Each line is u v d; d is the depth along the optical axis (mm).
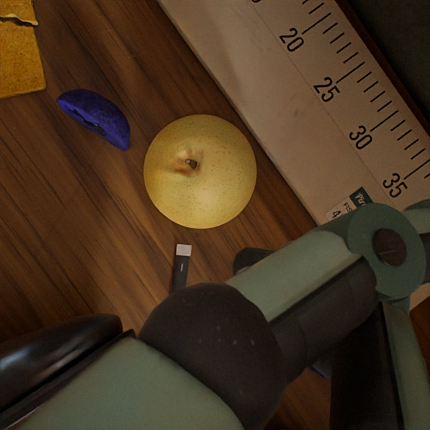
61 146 301
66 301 301
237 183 236
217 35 297
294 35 301
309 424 316
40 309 300
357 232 52
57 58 300
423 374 53
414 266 53
